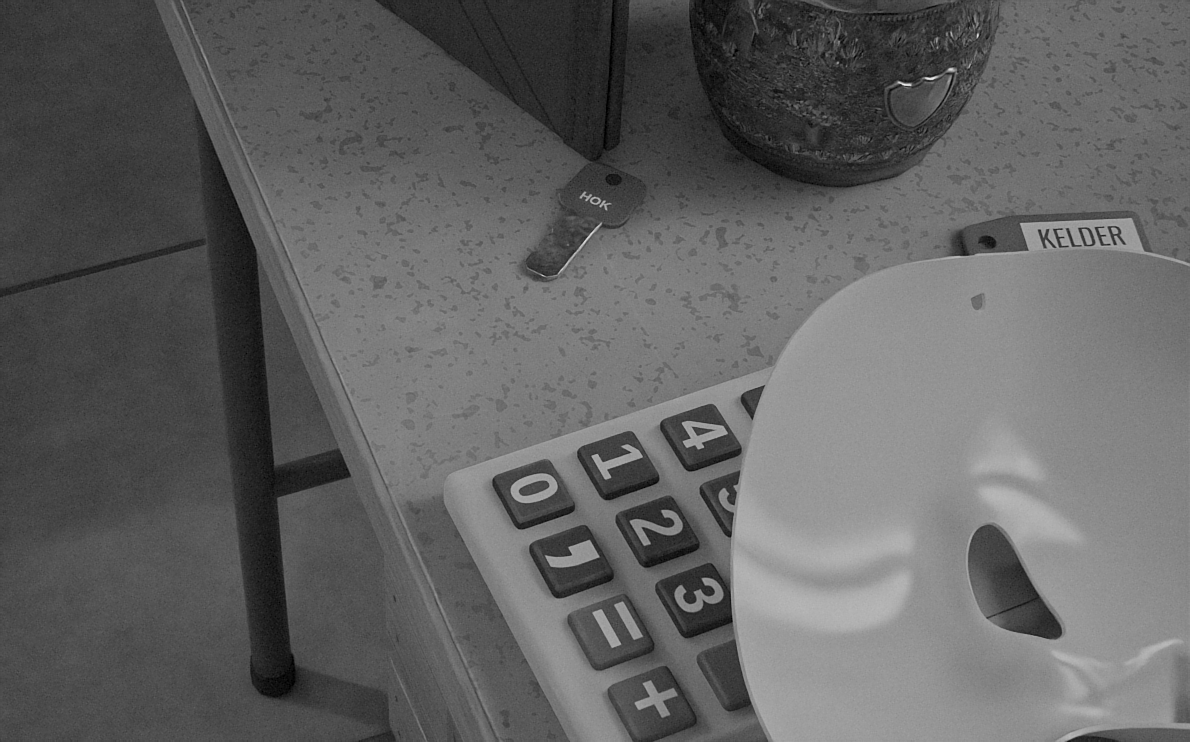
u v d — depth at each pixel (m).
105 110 1.782
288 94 0.715
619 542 0.593
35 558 1.502
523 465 0.604
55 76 1.805
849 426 0.577
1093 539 0.596
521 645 0.580
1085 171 0.713
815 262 0.681
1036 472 0.599
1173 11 0.767
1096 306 0.597
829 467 0.575
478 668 0.582
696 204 0.694
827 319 0.573
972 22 0.660
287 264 0.669
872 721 0.548
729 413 0.623
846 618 0.570
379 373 0.643
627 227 0.686
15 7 1.857
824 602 0.569
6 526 1.518
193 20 0.736
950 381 0.589
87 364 1.613
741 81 0.673
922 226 0.693
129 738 1.418
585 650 0.569
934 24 0.650
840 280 0.676
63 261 1.676
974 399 0.592
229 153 0.705
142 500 1.539
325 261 0.670
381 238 0.677
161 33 1.844
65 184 1.727
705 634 0.576
